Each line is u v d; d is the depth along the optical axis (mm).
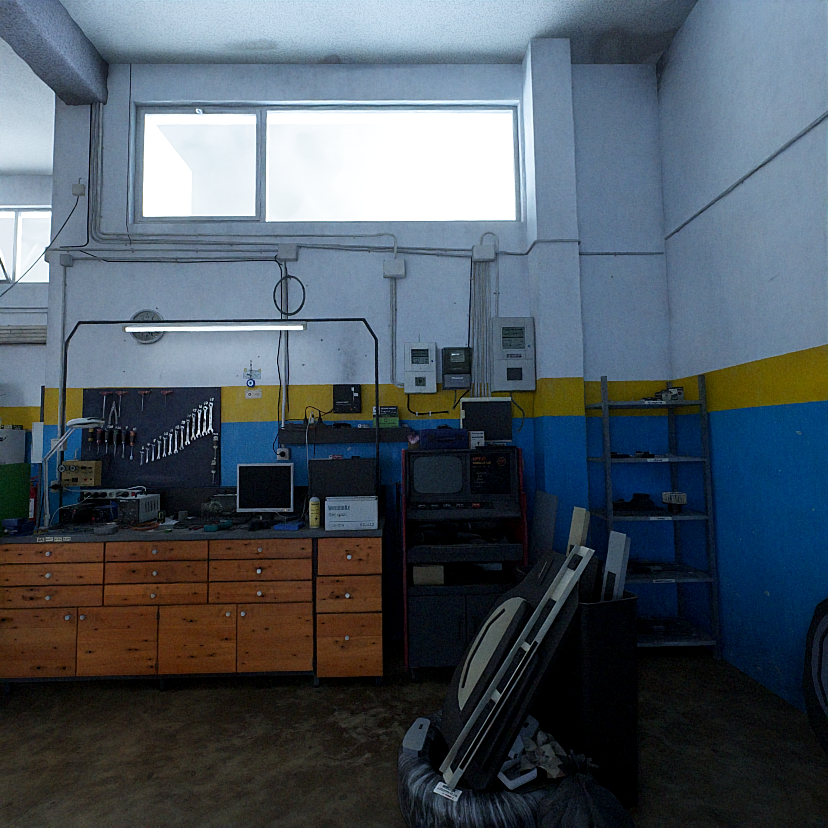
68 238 3292
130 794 1790
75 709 2377
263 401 3243
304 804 1727
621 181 3396
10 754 2035
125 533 2580
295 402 3247
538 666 1637
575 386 3068
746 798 1723
